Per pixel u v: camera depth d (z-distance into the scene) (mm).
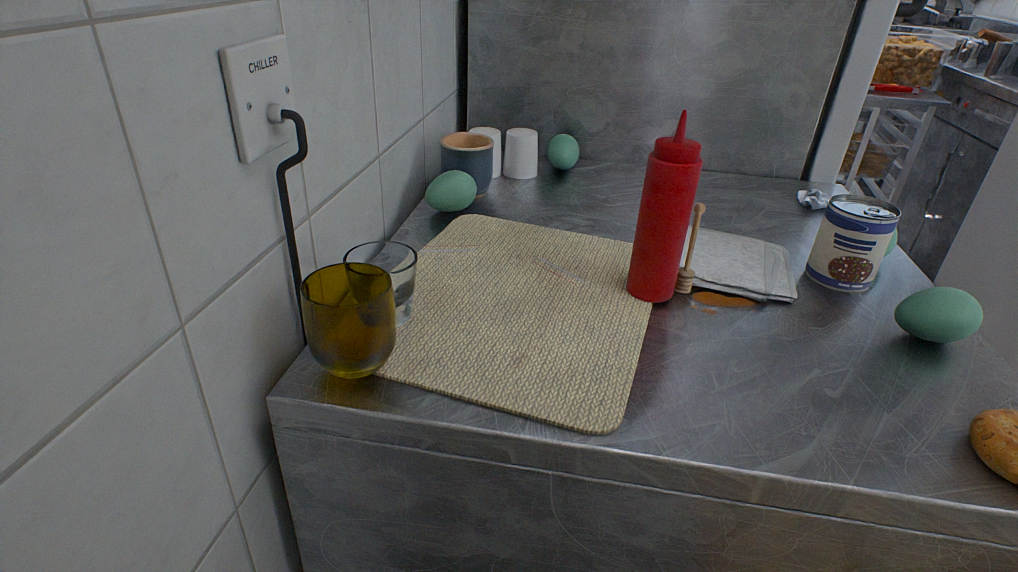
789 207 940
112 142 338
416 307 629
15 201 286
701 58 998
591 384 532
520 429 484
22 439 306
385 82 747
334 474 540
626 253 763
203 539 477
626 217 875
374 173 748
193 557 467
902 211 2539
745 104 1023
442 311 625
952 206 2196
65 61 303
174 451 427
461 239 777
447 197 826
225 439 490
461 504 532
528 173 992
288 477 554
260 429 545
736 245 776
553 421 489
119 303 358
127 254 360
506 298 653
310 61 552
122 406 372
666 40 993
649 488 483
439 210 850
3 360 290
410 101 853
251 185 481
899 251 816
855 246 678
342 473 538
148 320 385
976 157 2094
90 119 322
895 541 465
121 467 377
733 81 1008
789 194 991
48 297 310
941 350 611
